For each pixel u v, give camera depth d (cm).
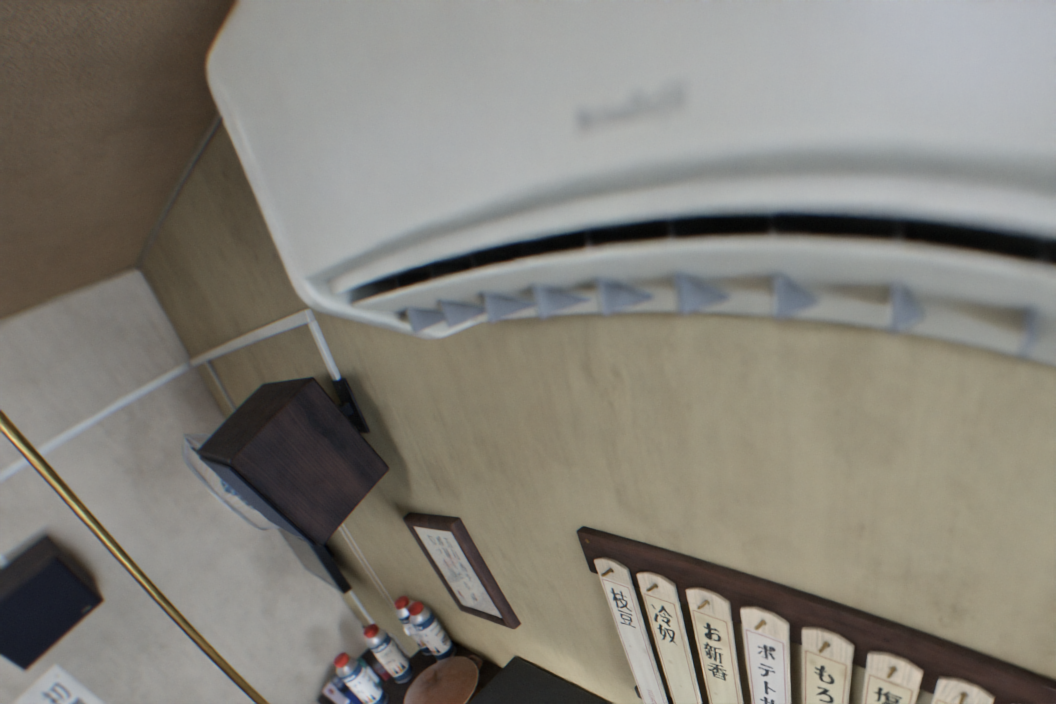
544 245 23.9
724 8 8.3
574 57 10.3
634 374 46.1
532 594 91.7
